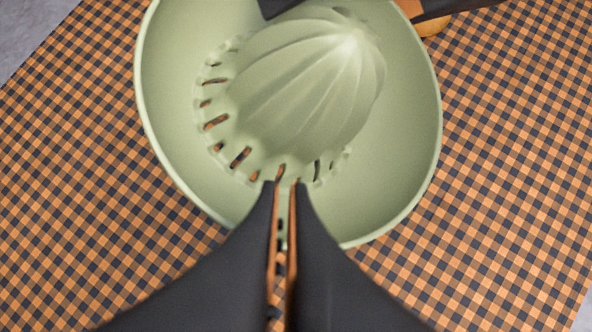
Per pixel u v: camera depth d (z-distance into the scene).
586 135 0.490
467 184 0.476
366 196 0.215
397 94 0.234
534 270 0.442
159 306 0.078
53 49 0.555
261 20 0.226
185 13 0.197
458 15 0.549
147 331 0.072
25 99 0.531
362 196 0.216
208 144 0.201
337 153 0.219
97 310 0.444
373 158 0.229
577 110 0.501
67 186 0.490
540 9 0.550
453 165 0.483
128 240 0.468
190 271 0.088
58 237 0.471
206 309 0.078
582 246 0.448
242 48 0.189
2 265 0.462
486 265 0.446
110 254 0.463
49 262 0.462
